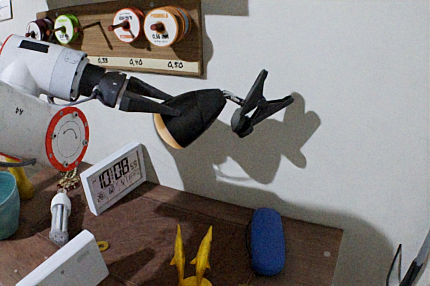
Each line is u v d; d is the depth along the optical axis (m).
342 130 0.563
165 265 0.584
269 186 0.686
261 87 0.501
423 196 0.543
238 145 0.671
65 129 0.376
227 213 0.715
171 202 0.751
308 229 0.659
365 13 0.453
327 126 0.573
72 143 0.392
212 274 0.564
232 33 0.566
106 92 0.437
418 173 0.530
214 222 0.685
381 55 0.473
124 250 0.615
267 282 0.549
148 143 0.771
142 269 0.574
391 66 0.473
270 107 0.516
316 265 0.574
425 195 0.540
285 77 0.565
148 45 0.631
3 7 0.774
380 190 0.581
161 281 0.551
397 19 0.432
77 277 0.490
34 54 0.420
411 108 0.487
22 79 0.413
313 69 0.536
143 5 0.592
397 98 0.492
